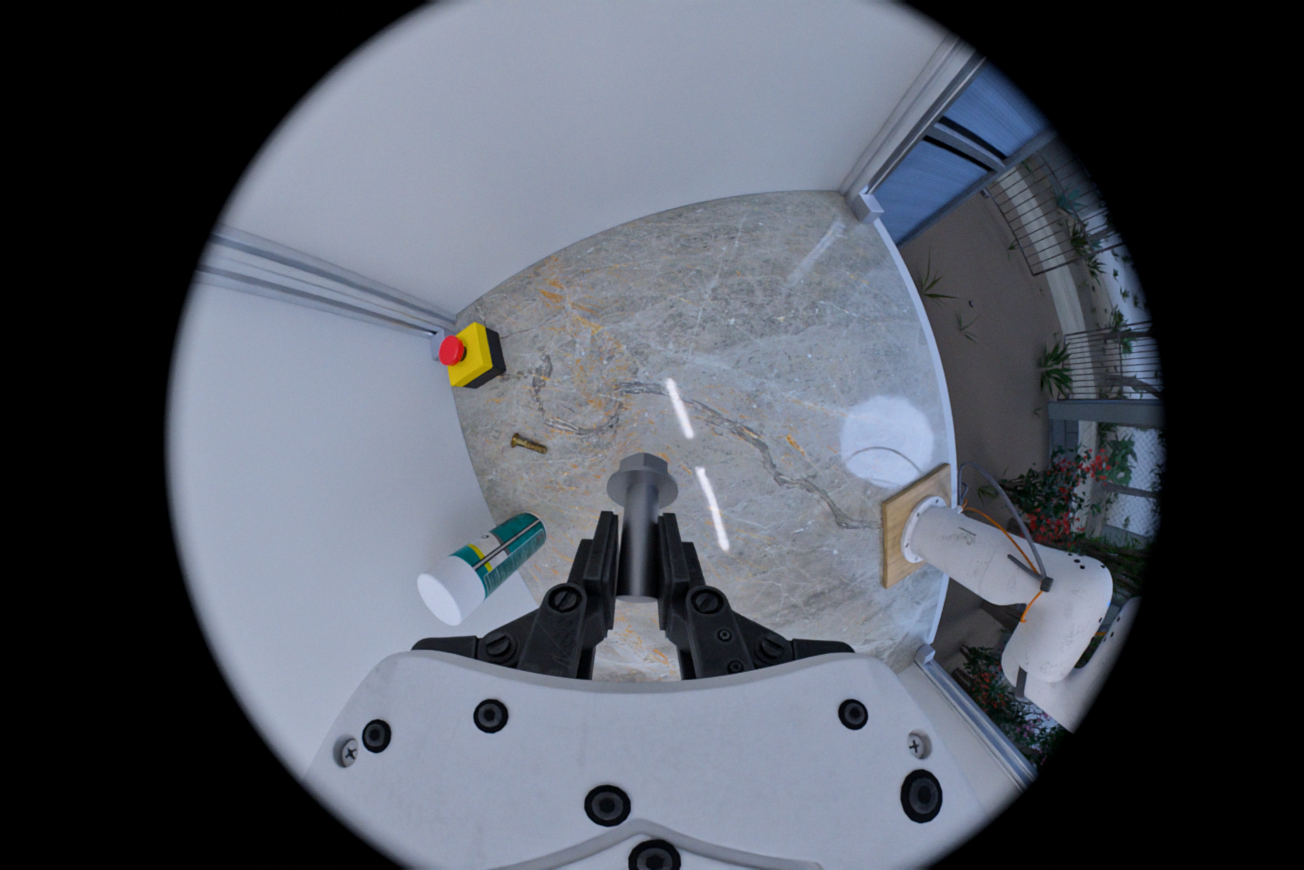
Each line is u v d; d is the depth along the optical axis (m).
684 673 0.054
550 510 0.329
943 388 0.278
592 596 0.063
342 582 0.094
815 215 0.263
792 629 0.329
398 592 0.147
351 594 0.098
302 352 0.085
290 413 0.076
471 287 0.274
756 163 0.204
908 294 0.265
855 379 0.288
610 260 0.291
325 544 0.091
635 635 0.344
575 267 0.294
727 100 0.110
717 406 0.303
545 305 0.302
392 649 0.109
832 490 0.304
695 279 0.288
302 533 0.071
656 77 0.081
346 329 0.138
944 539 0.215
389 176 0.066
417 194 0.102
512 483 0.329
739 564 0.321
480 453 0.328
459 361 0.257
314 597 0.062
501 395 0.317
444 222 0.152
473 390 0.319
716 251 0.282
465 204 0.147
